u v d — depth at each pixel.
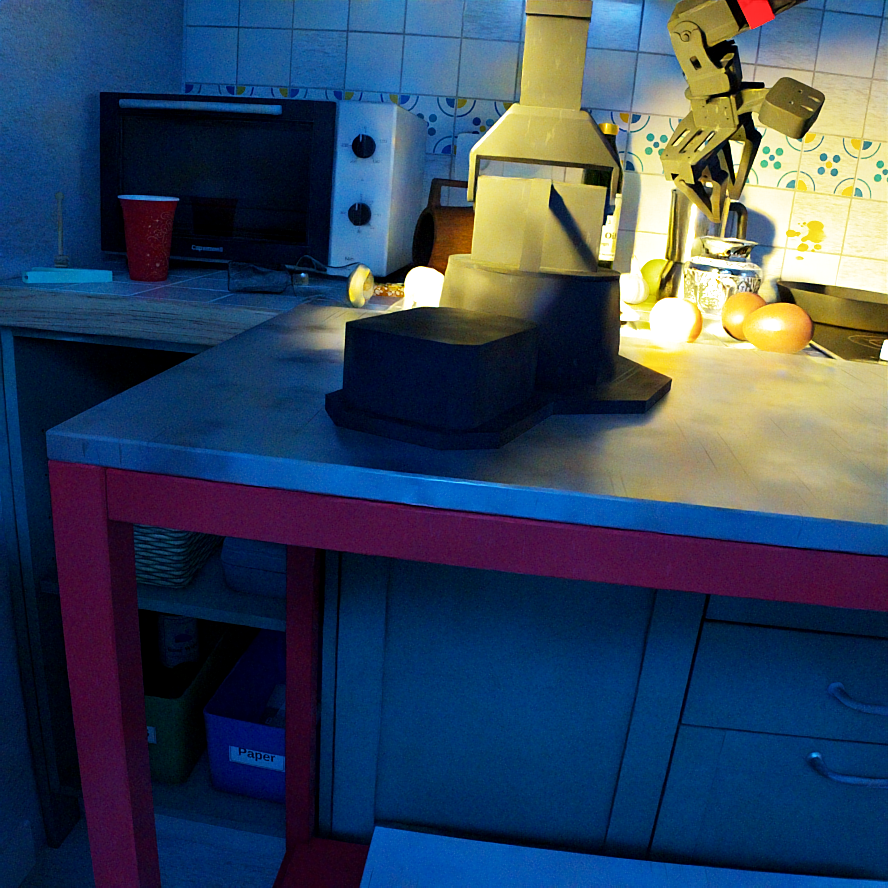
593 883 0.872
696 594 0.958
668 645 0.981
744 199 1.366
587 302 0.531
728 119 0.756
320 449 0.403
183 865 1.219
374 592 1.006
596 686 1.019
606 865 0.899
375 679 1.044
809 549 0.375
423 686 1.048
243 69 1.398
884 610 0.378
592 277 0.529
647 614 0.981
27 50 0.980
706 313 1.124
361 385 0.439
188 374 0.524
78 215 1.159
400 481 0.382
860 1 1.249
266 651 1.420
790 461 0.449
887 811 1.027
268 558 1.081
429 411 0.424
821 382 0.678
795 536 0.370
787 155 1.336
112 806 0.464
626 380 0.573
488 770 1.076
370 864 0.875
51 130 1.060
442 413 0.421
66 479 0.401
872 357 0.916
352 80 1.384
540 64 0.513
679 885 0.874
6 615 1.087
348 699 1.058
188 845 1.260
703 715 1.005
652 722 1.016
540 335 0.526
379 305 0.996
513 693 1.035
